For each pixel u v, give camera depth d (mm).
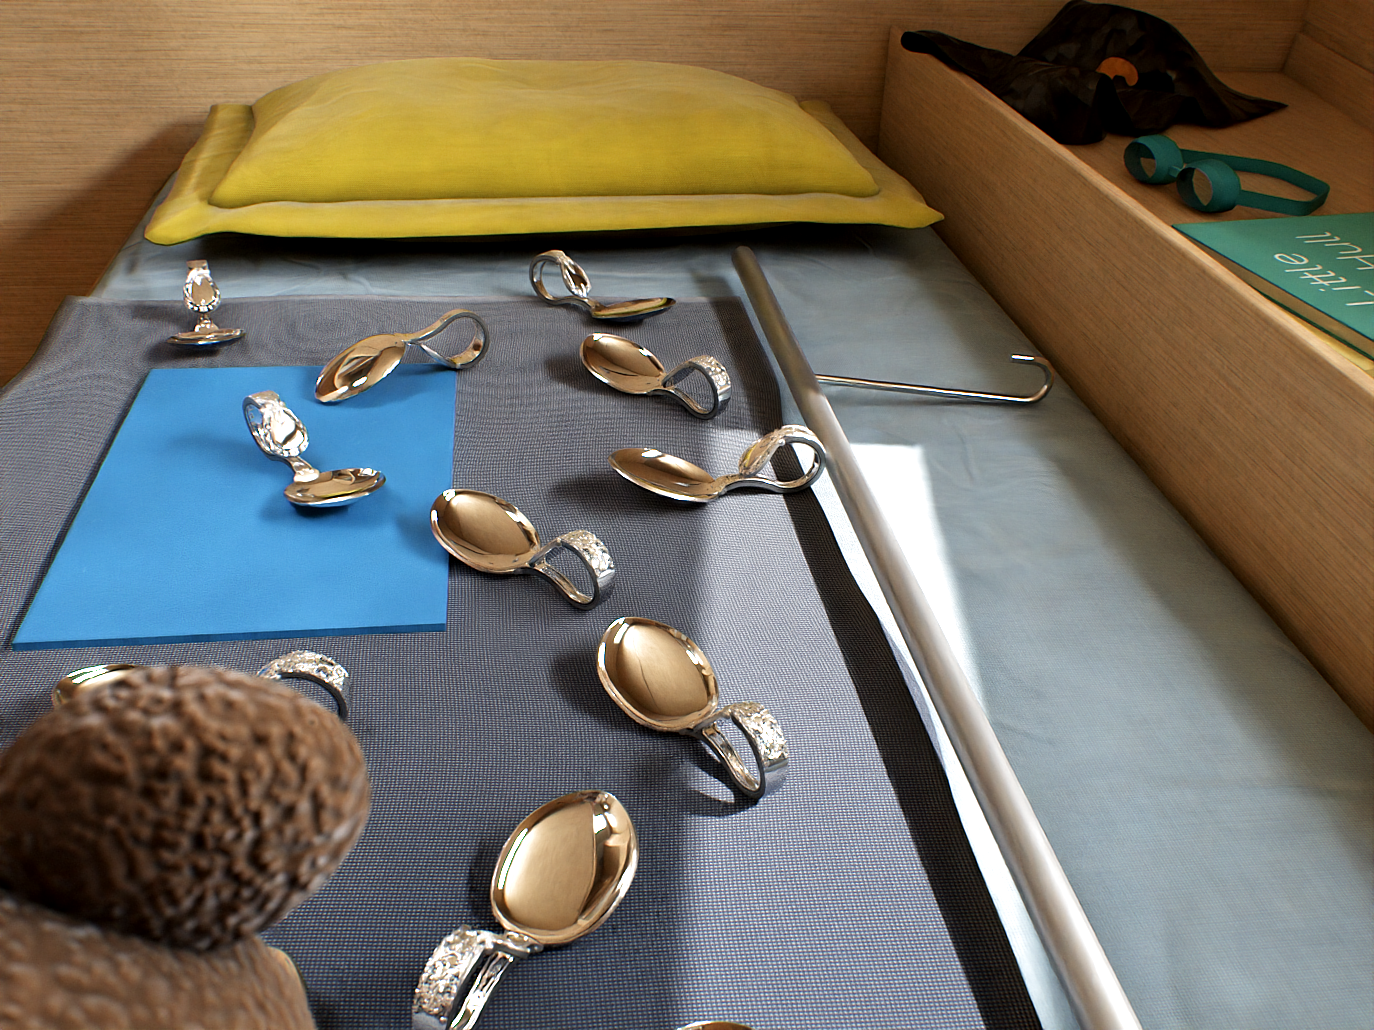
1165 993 425
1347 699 596
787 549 642
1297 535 629
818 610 598
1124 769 517
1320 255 755
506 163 949
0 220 1236
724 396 740
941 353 858
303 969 419
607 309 885
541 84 1055
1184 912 455
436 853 462
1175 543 670
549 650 567
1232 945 443
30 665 545
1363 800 510
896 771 508
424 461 697
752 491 688
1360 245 773
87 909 148
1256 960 438
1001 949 435
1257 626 610
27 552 617
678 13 1221
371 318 864
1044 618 605
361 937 430
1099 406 835
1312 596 619
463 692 540
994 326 906
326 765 154
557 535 647
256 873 153
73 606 575
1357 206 942
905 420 773
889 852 471
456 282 937
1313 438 614
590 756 509
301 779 152
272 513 647
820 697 545
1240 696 562
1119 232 800
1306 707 559
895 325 894
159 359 803
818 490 700
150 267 946
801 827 480
